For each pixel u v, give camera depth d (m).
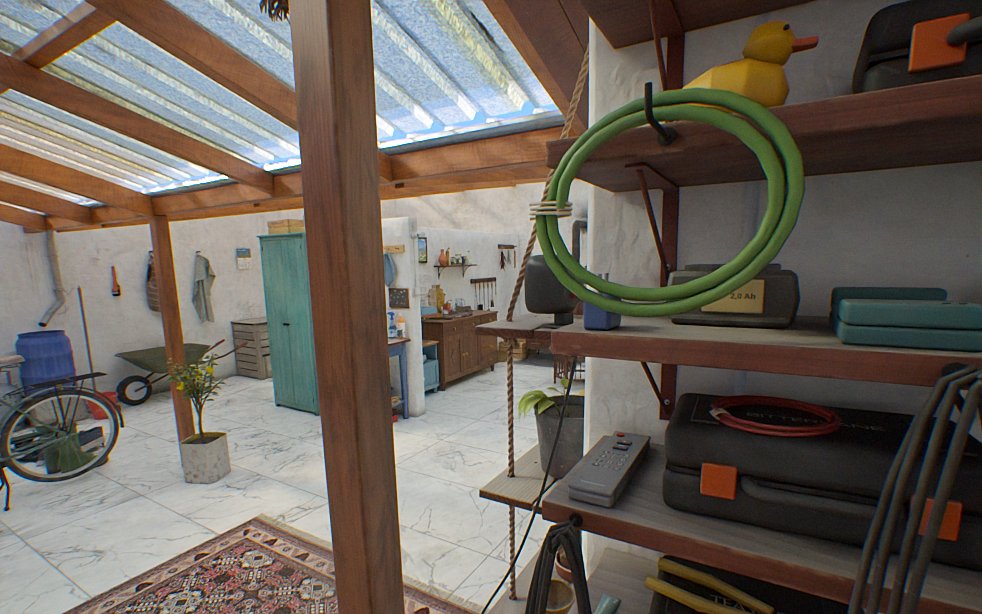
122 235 5.307
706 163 0.401
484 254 6.997
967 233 0.423
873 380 0.311
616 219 0.581
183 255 5.882
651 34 0.513
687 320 0.438
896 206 0.445
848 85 0.450
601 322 0.413
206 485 3.286
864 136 0.316
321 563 2.396
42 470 3.567
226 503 3.032
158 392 5.731
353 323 0.589
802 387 0.506
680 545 0.397
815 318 0.469
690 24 0.492
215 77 1.464
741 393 0.544
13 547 2.576
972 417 0.253
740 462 0.397
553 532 0.416
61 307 4.882
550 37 1.131
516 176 3.136
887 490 0.293
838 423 0.395
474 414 4.750
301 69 0.560
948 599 0.313
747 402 0.465
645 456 0.556
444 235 6.125
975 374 0.260
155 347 5.673
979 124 0.291
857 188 0.458
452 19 1.362
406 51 1.517
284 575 2.304
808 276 0.489
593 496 0.446
